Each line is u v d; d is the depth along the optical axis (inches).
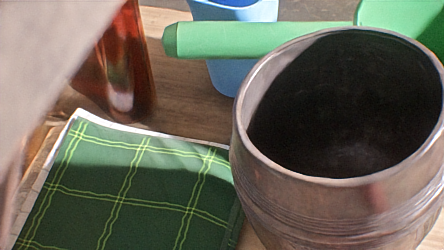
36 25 4.49
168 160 23.09
